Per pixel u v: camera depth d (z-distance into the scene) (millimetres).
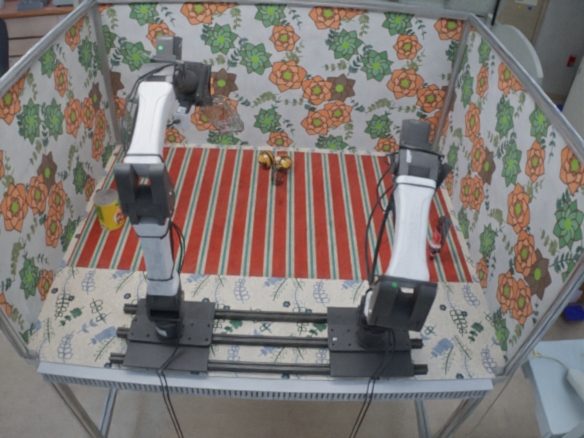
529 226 1017
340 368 1038
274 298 1209
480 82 1304
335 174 1608
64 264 1250
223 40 1433
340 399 1051
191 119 1635
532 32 3672
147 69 873
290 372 1045
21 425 1660
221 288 1224
